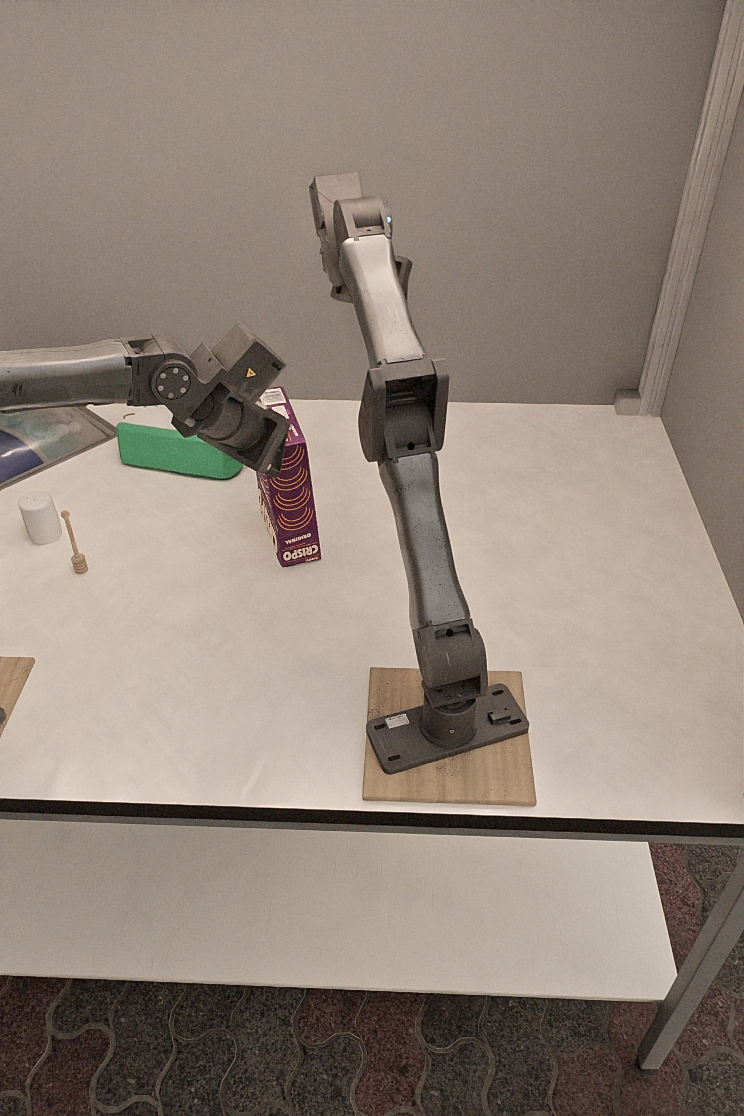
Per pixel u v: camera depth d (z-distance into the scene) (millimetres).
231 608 1191
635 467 1449
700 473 1349
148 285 1487
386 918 1442
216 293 1491
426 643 926
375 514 1353
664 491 1397
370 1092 1449
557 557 1271
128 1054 1495
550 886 1485
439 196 1367
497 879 1495
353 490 1402
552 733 1025
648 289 1454
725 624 1164
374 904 1461
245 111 1296
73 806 965
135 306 1514
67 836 1562
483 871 1506
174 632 1156
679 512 1354
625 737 1020
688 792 962
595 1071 1472
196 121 1308
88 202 1397
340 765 991
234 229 1416
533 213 1378
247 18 1216
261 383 944
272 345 1553
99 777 980
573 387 1584
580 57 1230
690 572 1245
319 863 1519
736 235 1224
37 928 1431
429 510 944
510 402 1610
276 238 1423
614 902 1462
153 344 890
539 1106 1432
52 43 1247
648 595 1208
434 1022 1533
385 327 920
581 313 1487
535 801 943
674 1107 1430
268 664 1111
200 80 1271
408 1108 1432
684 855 1782
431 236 1410
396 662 1113
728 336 1245
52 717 1046
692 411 1394
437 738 987
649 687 1079
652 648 1130
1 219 1421
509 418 1570
